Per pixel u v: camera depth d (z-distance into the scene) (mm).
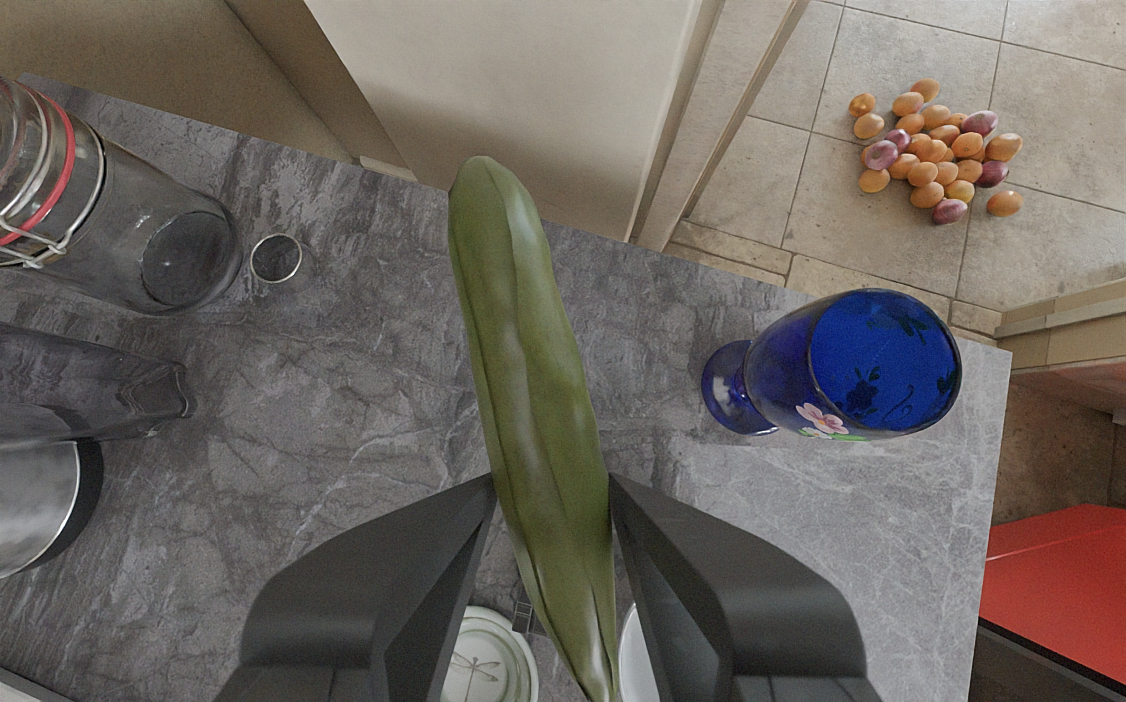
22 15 494
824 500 319
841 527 315
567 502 113
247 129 802
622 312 355
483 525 121
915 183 1091
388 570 70
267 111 830
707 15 463
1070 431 1014
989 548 868
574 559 111
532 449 115
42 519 306
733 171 1186
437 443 340
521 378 120
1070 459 1001
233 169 399
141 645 320
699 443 331
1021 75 1206
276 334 364
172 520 337
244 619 320
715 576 69
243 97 775
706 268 359
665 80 321
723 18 443
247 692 57
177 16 639
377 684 62
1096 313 856
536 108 399
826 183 1167
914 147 1132
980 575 305
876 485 320
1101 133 1161
